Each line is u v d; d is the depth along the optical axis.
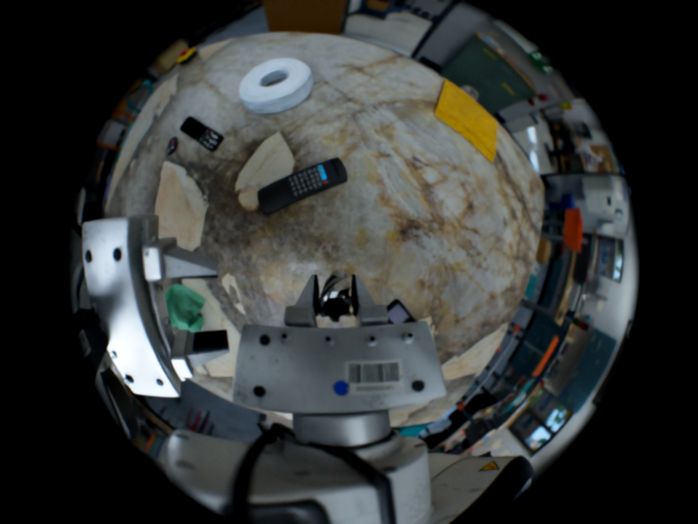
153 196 0.236
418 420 0.545
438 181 0.354
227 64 0.176
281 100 0.231
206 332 0.085
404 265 0.378
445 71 0.836
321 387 0.067
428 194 0.356
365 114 0.299
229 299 0.331
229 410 1.409
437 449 1.127
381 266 0.370
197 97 0.194
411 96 0.299
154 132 0.174
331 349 0.081
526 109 0.714
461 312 0.436
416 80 0.287
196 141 0.240
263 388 0.061
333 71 0.257
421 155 0.336
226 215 0.298
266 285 0.340
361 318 0.101
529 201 0.421
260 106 0.230
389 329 0.091
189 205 0.274
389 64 0.265
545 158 1.471
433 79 0.289
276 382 0.066
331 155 0.311
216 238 0.303
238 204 0.299
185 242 0.287
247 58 0.188
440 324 0.430
